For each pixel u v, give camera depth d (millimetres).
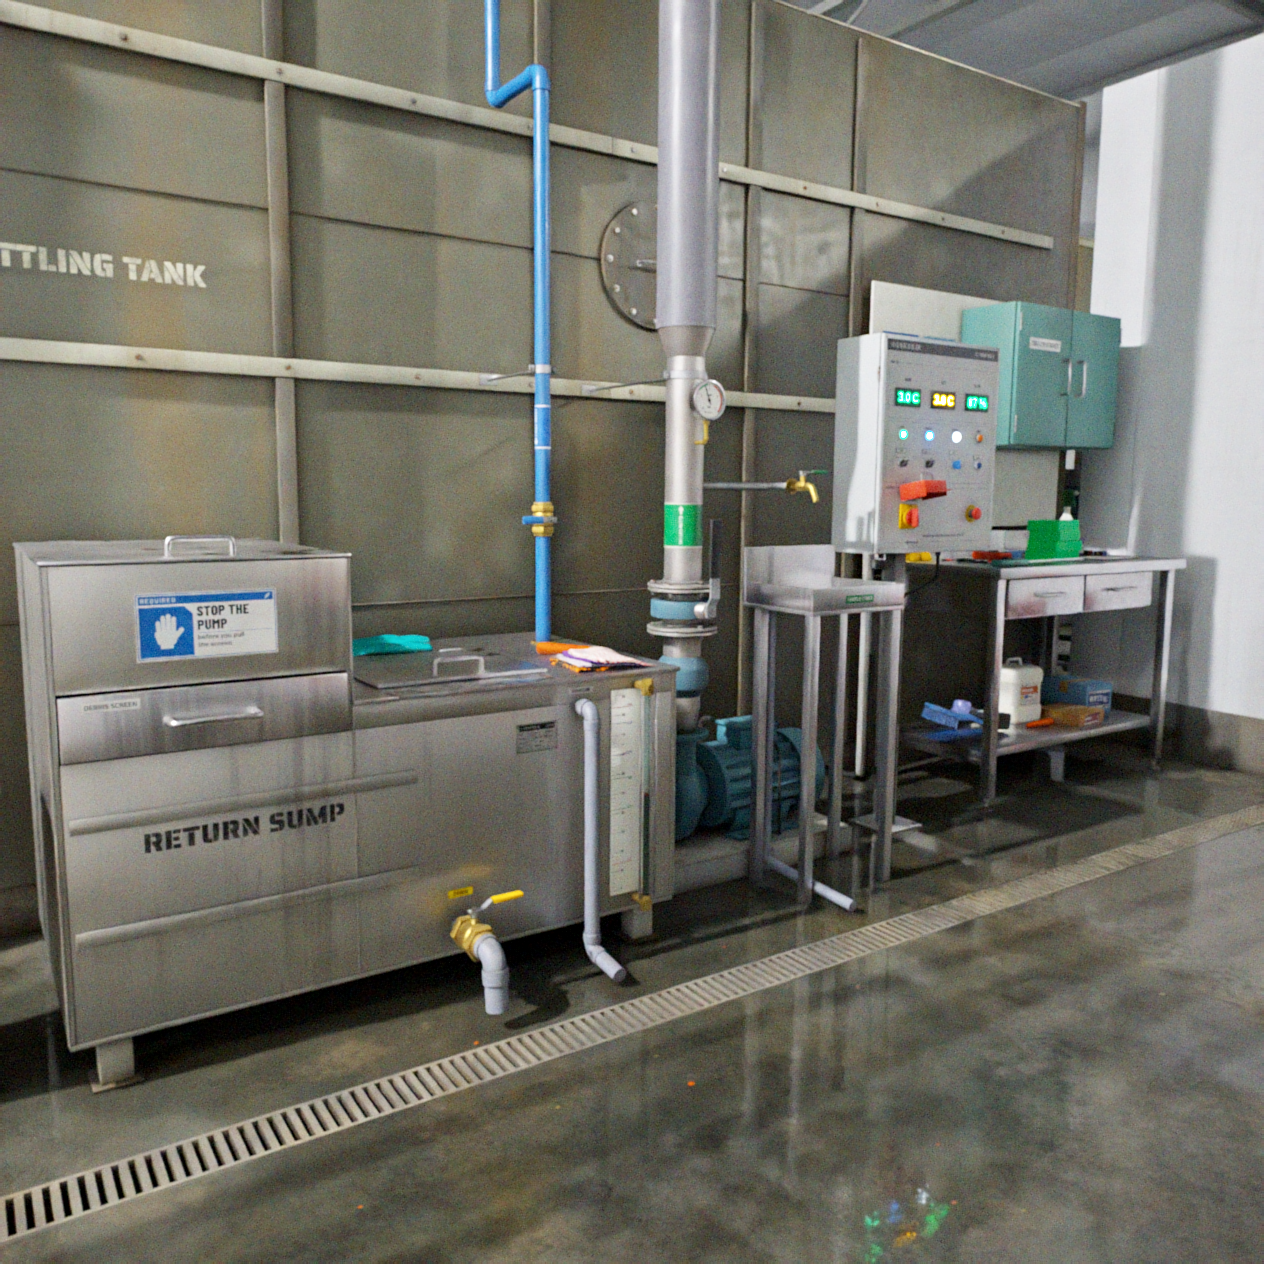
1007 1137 1892
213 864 2075
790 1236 1636
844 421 3342
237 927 2115
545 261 2880
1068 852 3399
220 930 2097
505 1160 1816
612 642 3608
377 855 2265
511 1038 2219
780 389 3899
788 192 3803
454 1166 1799
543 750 2466
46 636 1870
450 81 3077
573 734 2508
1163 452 4613
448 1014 2320
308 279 2915
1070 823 3698
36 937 2700
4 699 2619
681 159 2832
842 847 3382
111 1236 1625
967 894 3037
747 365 3778
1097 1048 2198
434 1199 1715
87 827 1935
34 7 2480
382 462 3089
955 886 3098
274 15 2776
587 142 3324
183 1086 2033
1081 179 4737
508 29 3159
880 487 3244
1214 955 2646
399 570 3154
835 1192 1740
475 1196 1723
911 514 3305
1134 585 4163
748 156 3702
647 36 3425
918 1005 2377
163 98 2669
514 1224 1658
